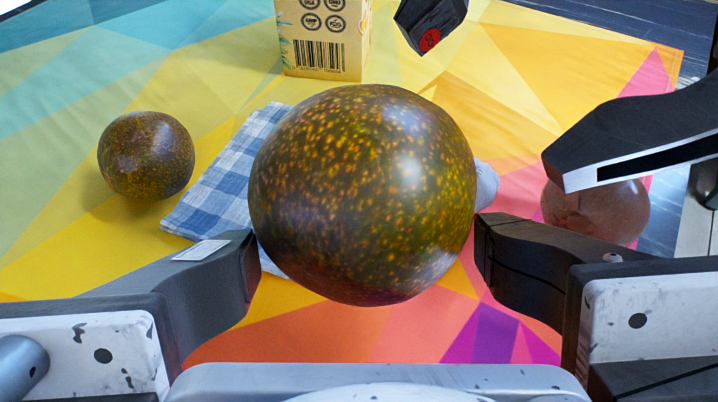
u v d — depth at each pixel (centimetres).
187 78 50.7
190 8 60.4
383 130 11.9
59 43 54.9
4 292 33.8
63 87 49.5
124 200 39.5
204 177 40.9
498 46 55.4
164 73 51.3
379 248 11.4
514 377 5.6
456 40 56.2
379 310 33.2
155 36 56.1
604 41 56.3
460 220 12.6
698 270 7.5
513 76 51.5
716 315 7.1
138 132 33.4
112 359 7.2
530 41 56.2
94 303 7.7
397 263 11.7
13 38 55.5
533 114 47.4
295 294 34.0
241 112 47.1
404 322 32.6
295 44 47.6
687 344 7.3
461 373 5.6
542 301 11.9
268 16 59.3
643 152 11.6
